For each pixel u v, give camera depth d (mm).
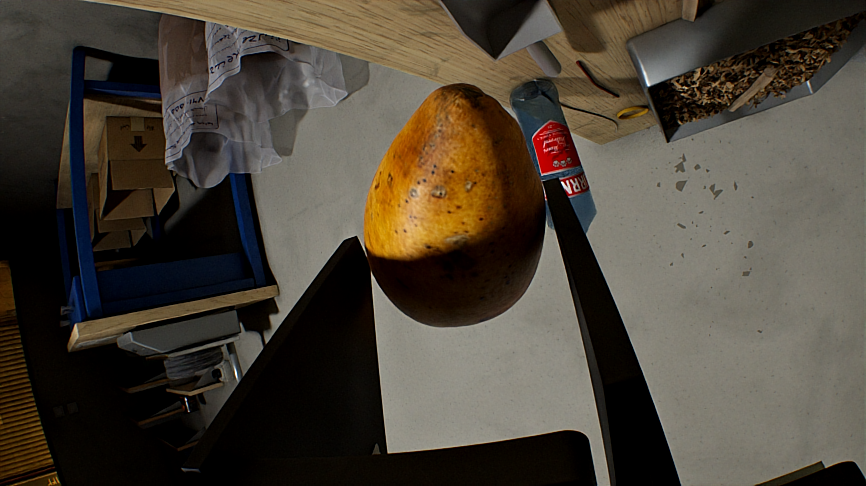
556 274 714
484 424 840
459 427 883
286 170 1185
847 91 394
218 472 52
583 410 701
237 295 1157
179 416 2329
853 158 403
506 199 76
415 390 952
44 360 2342
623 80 345
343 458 51
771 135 476
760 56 256
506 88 310
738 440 530
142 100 1097
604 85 349
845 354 425
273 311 1315
